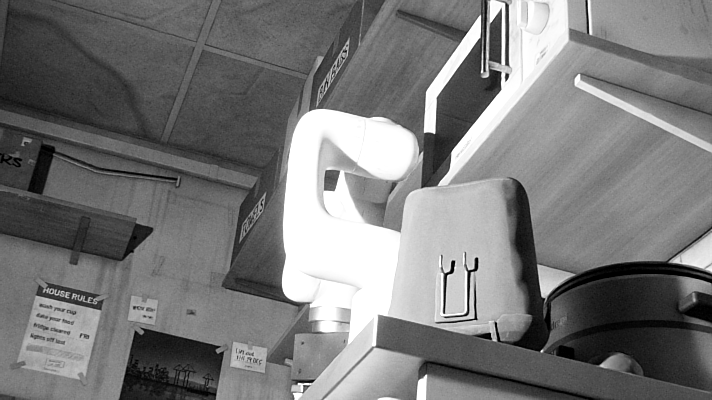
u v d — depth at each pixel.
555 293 1.203
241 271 3.451
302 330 2.644
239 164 3.874
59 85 3.559
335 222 1.296
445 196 1.084
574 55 1.196
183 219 3.687
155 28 3.274
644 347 1.080
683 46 1.296
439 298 1.021
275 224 3.179
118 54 3.395
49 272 3.419
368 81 2.569
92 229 3.358
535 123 1.309
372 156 1.431
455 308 1.009
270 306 3.640
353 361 0.912
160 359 3.405
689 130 1.238
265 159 3.837
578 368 0.931
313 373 1.559
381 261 1.290
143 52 3.377
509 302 0.994
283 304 3.661
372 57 2.492
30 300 3.351
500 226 1.040
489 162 1.387
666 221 1.474
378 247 1.293
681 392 0.958
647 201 1.436
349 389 0.951
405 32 2.409
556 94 1.257
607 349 1.095
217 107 3.594
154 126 3.717
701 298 1.075
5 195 3.223
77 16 3.255
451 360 0.889
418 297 1.031
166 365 3.402
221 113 3.621
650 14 1.304
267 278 3.478
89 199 3.598
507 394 0.898
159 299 3.508
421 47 2.448
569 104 1.272
